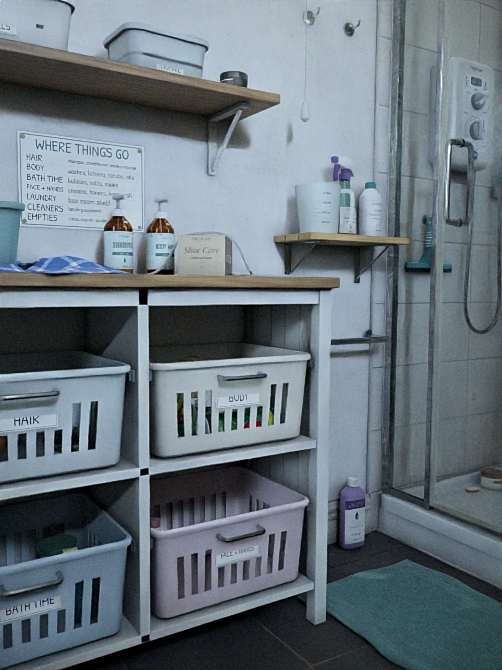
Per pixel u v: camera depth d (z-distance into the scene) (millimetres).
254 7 1681
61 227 1448
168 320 1575
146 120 1542
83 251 1483
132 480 1245
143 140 1542
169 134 1577
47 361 1413
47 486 1120
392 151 1951
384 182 1963
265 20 1702
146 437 1216
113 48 1394
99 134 1483
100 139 1485
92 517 1409
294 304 1517
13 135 1382
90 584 1183
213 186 1654
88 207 1478
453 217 2142
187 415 1270
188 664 1320
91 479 1163
